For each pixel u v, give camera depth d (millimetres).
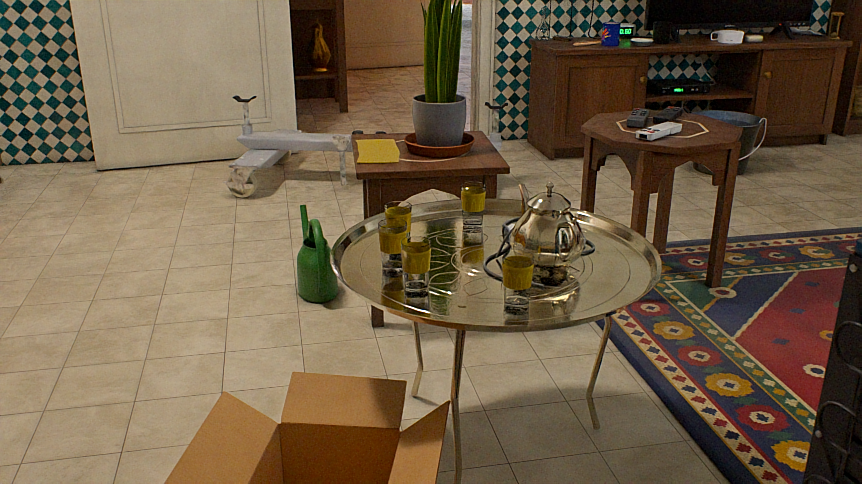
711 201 3276
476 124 4148
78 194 3353
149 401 1907
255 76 3737
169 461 1695
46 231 2952
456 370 1415
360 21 6059
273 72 3758
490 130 4139
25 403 1899
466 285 1484
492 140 3341
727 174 2346
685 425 1808
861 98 4240
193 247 2808
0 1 3500
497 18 3957
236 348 2144
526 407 1885
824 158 3873
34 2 3528
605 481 1636
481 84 4049
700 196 3335
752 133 3515
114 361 2080
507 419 1839
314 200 3283
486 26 3949
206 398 1919
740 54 4001
